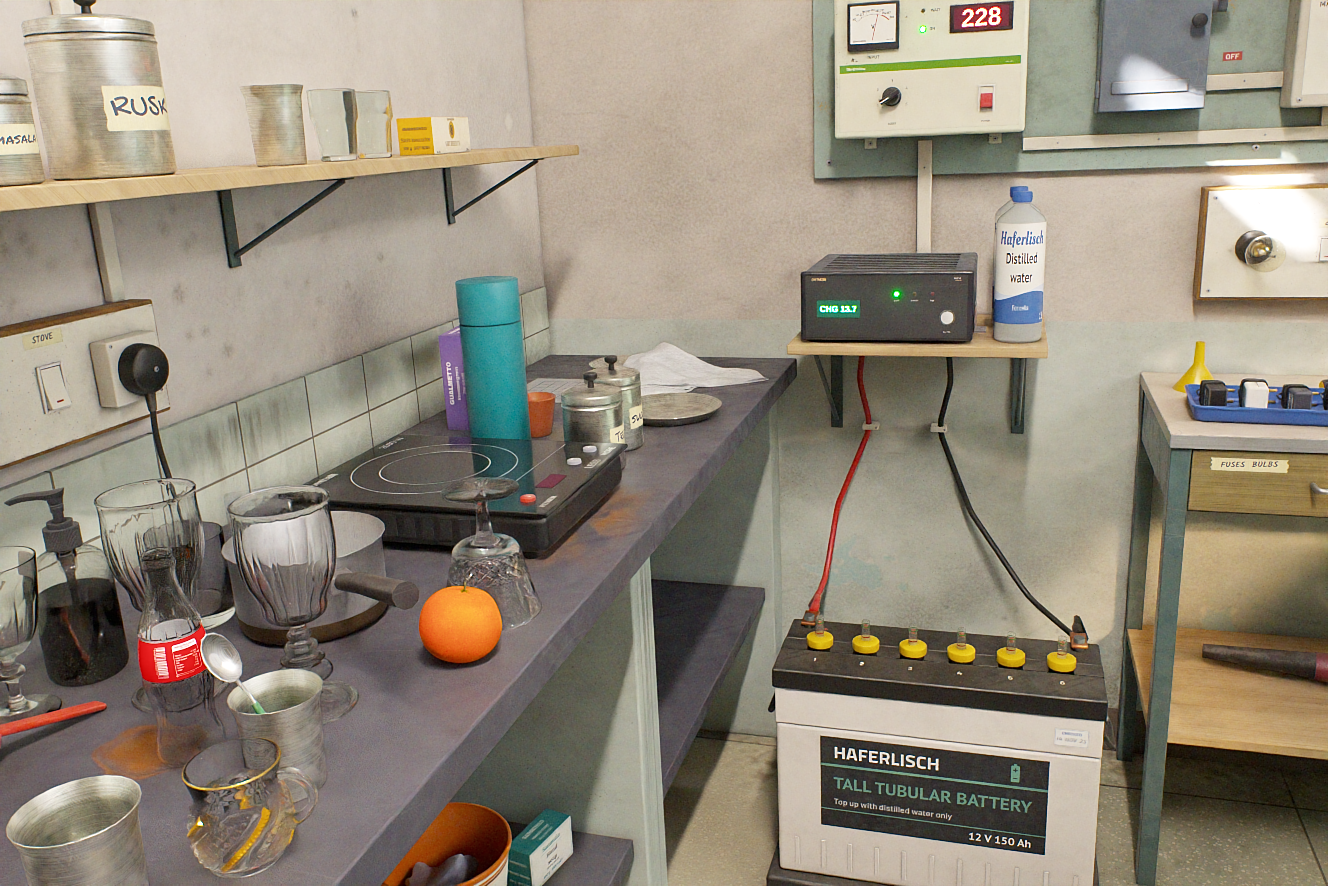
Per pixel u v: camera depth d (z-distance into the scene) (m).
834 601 2.405
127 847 0.651
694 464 1.582
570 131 2.290
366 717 0.929
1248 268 1.947
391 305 1.806
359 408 1.705
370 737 0.898
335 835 0.773
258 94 1.221
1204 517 2.134
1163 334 2.066
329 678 1.000
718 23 2.146
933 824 1.798
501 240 2.189
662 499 1.440
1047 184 2.054
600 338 2.396
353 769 0.853
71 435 1.135
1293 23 1.816
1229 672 2.012
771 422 2.235
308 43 1.570
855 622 2.404
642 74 2.215
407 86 1.830
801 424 2.318
